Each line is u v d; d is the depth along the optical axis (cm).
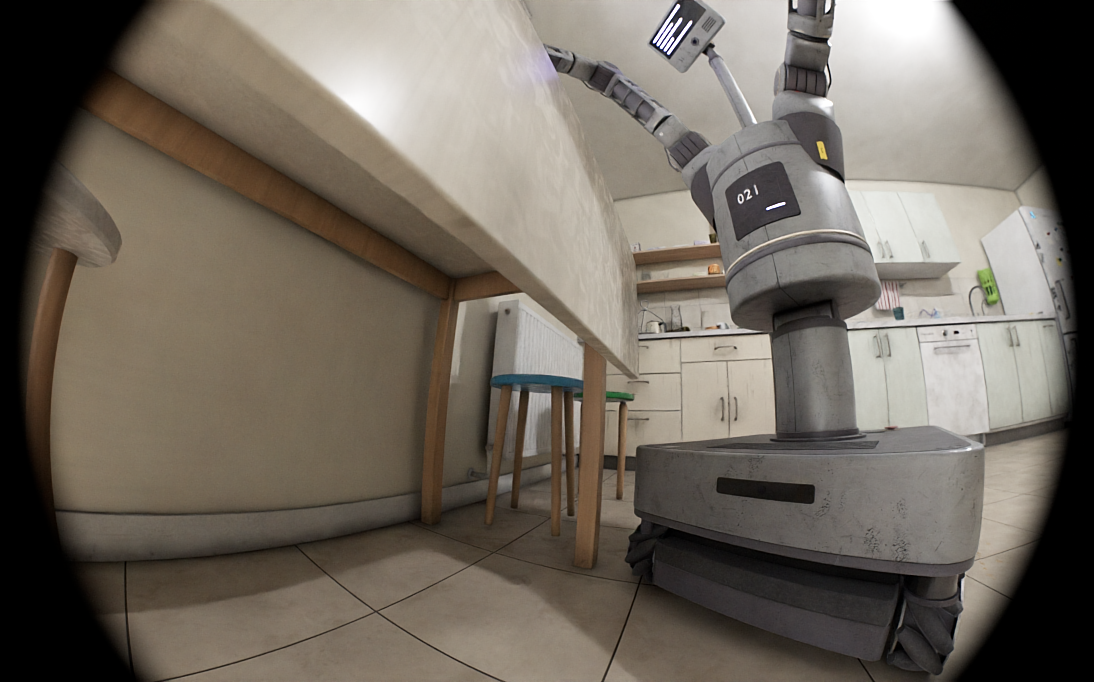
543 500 113.3
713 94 165.3
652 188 277.5
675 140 83.3
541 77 24.9
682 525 41.1
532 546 67.8
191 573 23.0
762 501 31.5
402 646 27.1
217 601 21.1
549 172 25.2
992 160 91.0
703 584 35.2
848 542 21.0
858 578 20.4
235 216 39.7
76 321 15.2
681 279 235.5
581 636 33.5
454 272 88.0
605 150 236.8
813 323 47.1
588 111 198.6
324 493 55.1
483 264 82.8
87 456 15.1
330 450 58.4
